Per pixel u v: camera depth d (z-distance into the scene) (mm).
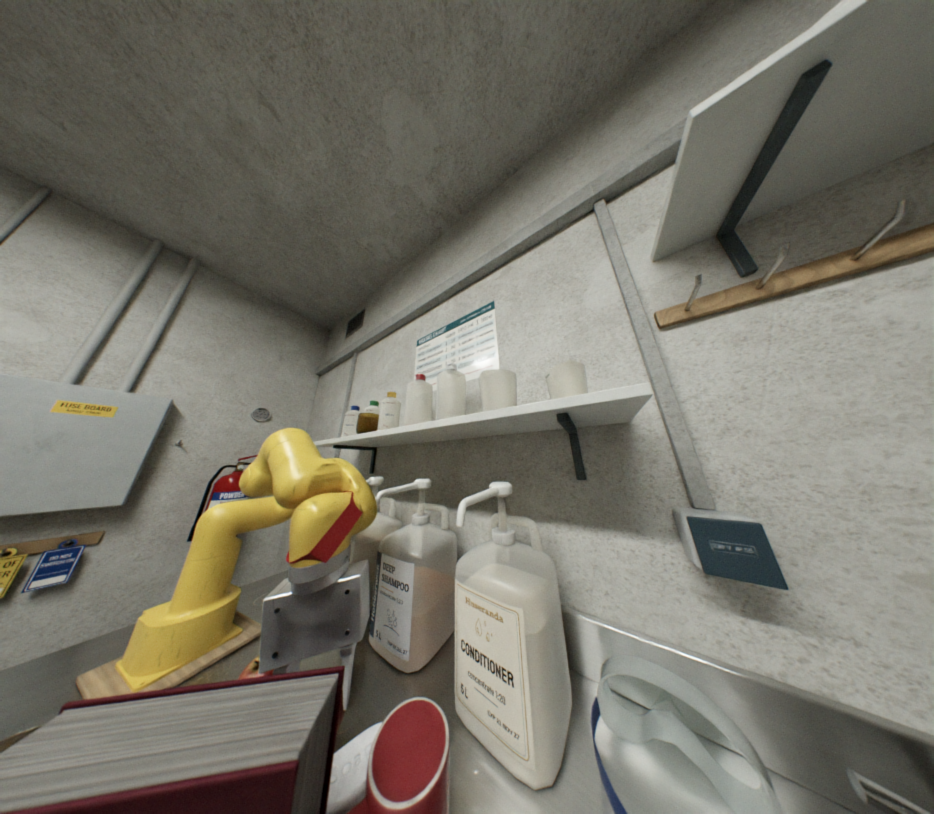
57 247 844
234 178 823
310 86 625
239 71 600
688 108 491
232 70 599
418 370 861
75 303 855
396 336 1050
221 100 647
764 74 234
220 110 665
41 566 707
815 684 242
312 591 261
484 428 453
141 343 970
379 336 1122
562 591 401
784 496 285
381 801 162
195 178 821
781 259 297
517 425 422
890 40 216
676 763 243
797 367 306
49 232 836
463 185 853
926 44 218
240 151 752
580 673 345
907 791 196
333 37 554
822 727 225
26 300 778
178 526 968
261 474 390
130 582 850
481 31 549
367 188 858
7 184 785
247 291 1332
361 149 752
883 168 306
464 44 566
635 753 252
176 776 125
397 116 681
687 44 533
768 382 318
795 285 318
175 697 169
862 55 224
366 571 313
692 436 351
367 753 237
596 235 547
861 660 231
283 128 703
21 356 754
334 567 279
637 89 587
